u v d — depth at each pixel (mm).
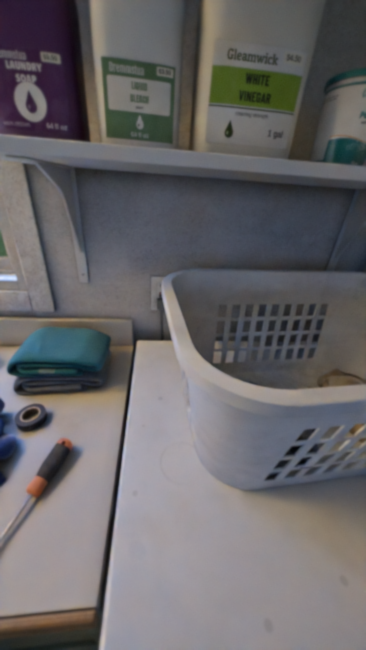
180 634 263
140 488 387
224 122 377
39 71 342
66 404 595
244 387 220
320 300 598
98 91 361
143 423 492
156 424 492
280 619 277
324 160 432
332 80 393
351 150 409
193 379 246
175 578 300
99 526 389
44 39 327
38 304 730
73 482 443
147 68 349
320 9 331
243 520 358
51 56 336
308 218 680
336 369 626
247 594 292
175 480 401
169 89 366
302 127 574
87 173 585
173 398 556
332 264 750
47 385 615
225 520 356
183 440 465
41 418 535
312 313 842
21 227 621
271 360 642
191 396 357
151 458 430
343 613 284
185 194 625
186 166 340
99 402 607
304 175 357
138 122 378
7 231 634
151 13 324
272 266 743
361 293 597
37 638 490
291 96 370
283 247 716
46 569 342
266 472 347
